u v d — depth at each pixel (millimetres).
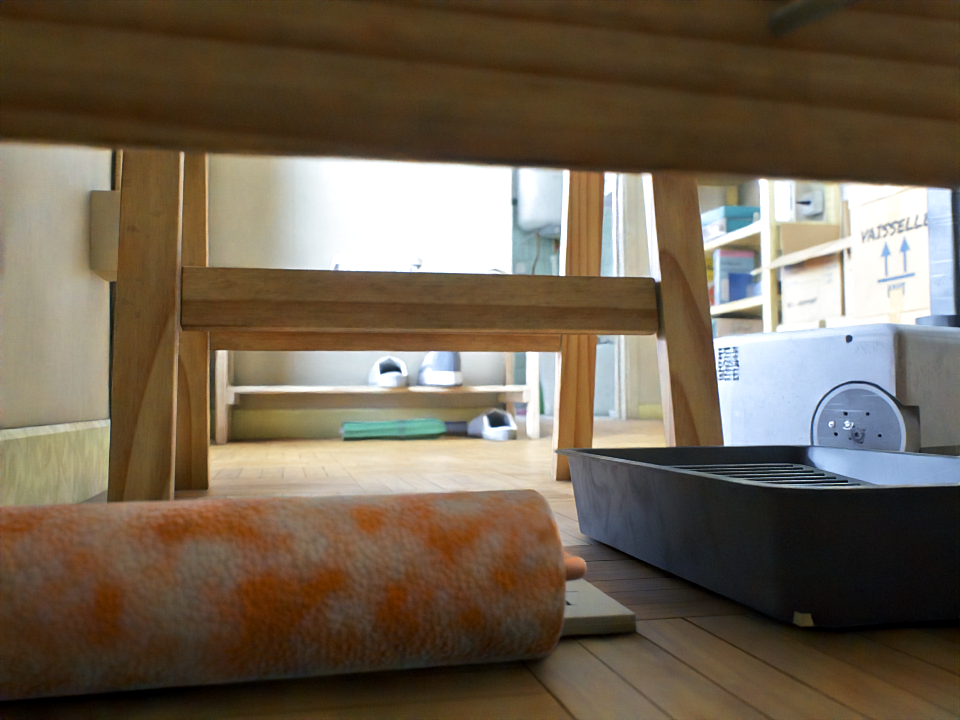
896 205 2267
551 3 191
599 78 195
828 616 328
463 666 296
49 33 173
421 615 271
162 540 261
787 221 3355
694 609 374
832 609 328
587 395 971
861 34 206
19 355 626
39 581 247
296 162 2223
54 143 181
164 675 260
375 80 186
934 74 211
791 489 320
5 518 259
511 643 283
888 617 332
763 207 3347
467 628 276
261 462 1310
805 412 944
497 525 285
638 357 4084
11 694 253
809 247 3312
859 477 555
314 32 182
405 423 2036
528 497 300
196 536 263
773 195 3325
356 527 276
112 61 176
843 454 574
